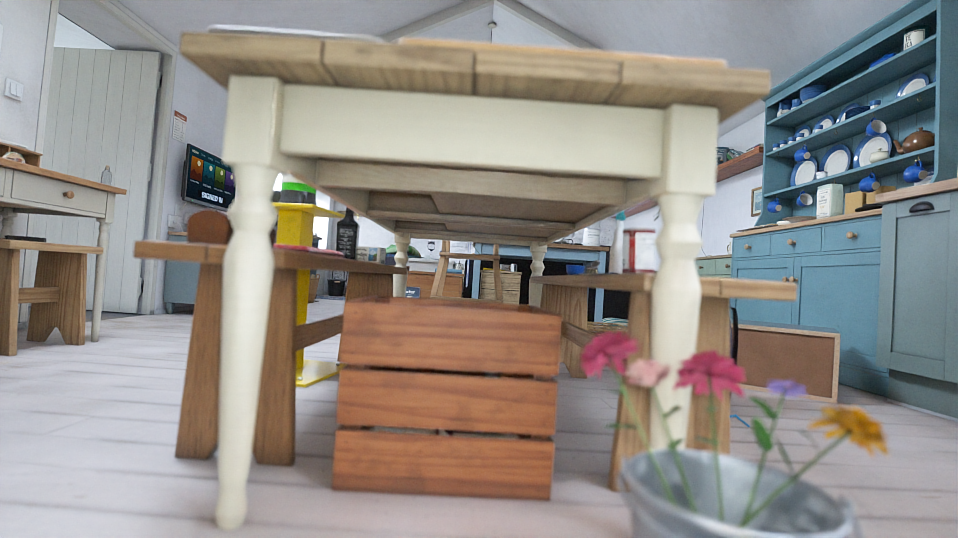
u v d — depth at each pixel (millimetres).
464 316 886
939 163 2095
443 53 655
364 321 877
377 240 7479
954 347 1653
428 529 758
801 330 1965
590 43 4332
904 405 1898
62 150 3288
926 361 1756
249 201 718
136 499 782
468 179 1016
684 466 579
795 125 3394
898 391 1932
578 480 989
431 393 879
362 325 877
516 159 740
